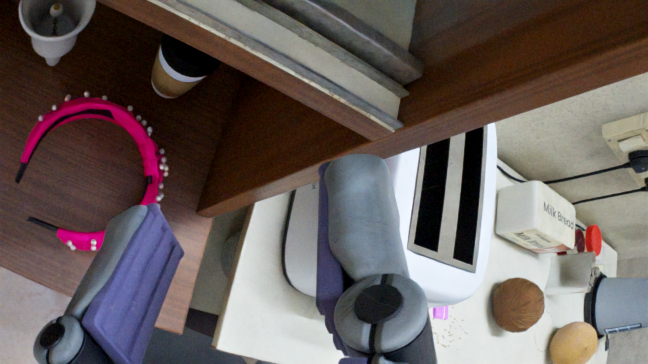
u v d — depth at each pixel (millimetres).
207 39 182
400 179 415
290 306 538
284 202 560
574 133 706
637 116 595
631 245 1121
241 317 500
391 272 60
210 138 514
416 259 408
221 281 849
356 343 51
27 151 346
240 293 505
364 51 211
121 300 75
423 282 409
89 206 420
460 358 689
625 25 125
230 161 445
